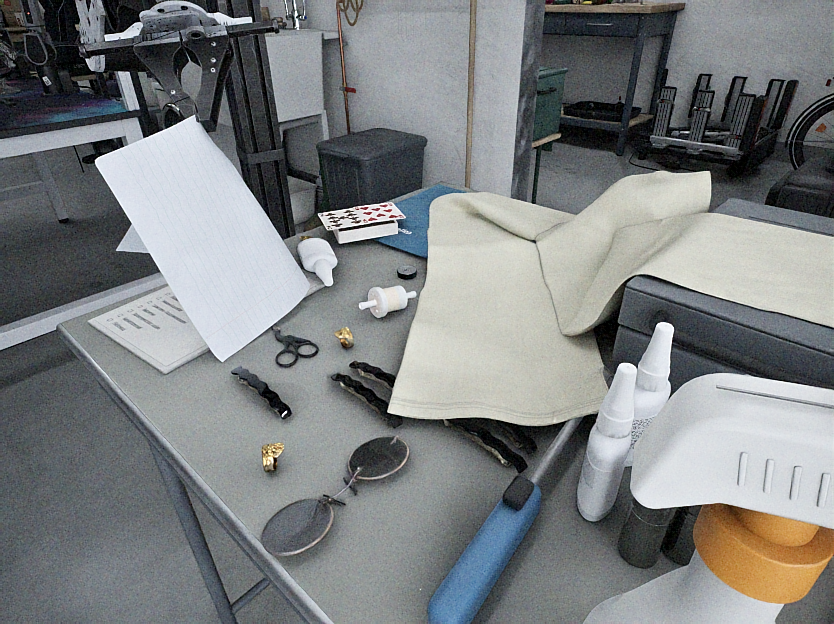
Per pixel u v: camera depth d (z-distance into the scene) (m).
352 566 0.337
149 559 1.106
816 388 0.140
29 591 1.052
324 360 0.525
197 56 0.481
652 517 0.304
